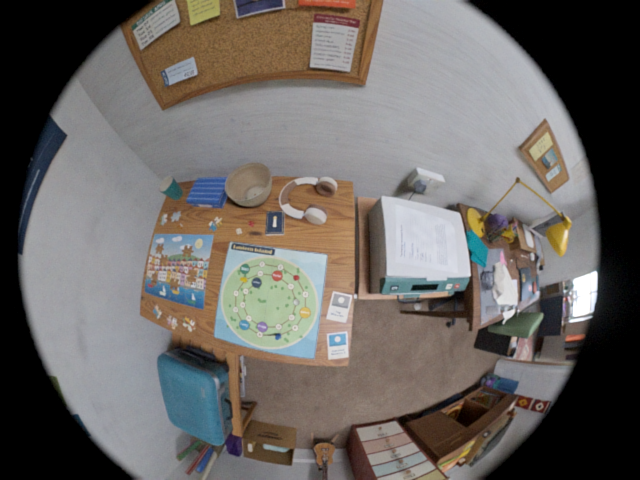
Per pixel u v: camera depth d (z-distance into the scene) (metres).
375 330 1.102
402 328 1.098
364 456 0.437
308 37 0.154
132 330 0.432
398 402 0.885
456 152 0.372
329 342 0.452
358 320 1.128
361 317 1.134
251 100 0.324
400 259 0.470
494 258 0.503
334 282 0.506
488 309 0.417
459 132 0.295
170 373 0.446
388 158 0.499
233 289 0.493
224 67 0.206
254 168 0.537
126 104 0.171
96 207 0.264
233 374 0.647
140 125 0.285
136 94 0.164
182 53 0.122
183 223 0.562
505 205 0.495
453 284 0.462
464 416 0.512
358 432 0.713
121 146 0.308
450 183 0.528
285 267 0.516
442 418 0.557
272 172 0.641
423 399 0.864
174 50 0.102
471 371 0.883
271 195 0.594
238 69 0.220
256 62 0.210
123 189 0.395
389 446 0.477
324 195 0.586
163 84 0.184
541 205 0.296
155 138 0.371
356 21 0.100
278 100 0.331
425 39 0.090
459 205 0.587
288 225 0.559
